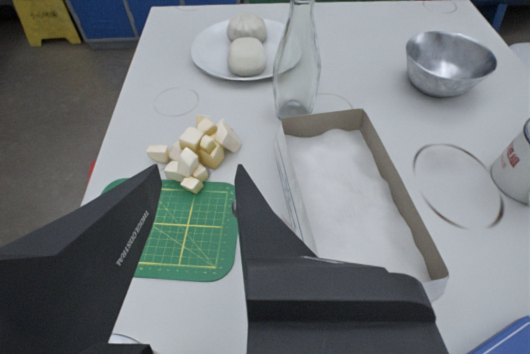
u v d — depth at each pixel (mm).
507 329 301
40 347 72
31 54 1917
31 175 1379
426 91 505
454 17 673
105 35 1842
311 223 354
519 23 2051
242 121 496
